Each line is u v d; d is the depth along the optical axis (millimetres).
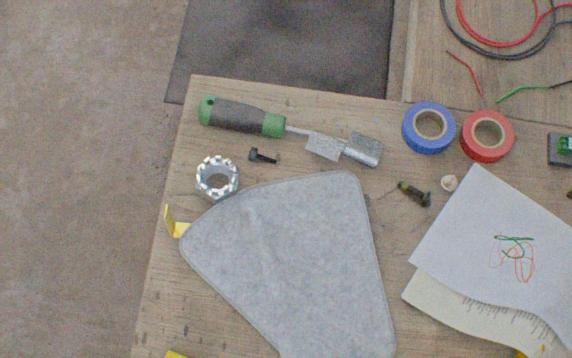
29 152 1799
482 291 798
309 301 794
